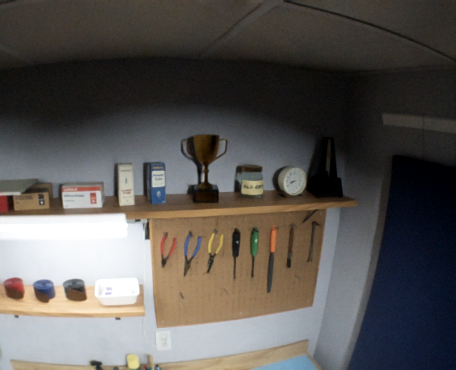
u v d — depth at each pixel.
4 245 1.043
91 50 0.864
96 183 0.992
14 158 0.992
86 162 1.072
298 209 1.074
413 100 0.907
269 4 0.502
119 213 0.925
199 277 1.253
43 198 0.920
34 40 0.641
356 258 1.267
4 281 1.003
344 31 0.619
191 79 1.103
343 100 1.273
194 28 0.694
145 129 1.102
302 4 0.517
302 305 1.425
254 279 1.320
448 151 0.780
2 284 1.060
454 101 0.730
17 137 0.980
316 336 1.540
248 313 1.354
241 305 1.335
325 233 1.393
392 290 0.970
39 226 0.916
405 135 0.967
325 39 0.716
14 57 0.773
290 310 1.408
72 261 1.132
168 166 1.152
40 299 0.991
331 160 1.171
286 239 1.315
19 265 1.075
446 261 0.739
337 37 0.680
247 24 0.644
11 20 0.456
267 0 0.481
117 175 1.025
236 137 1.192
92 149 1.068
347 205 1.126
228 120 1.170
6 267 1.061
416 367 0.789
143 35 0.742
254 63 1.145
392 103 1.013
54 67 0.963
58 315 0.959
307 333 1.515
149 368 1.249
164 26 0.669
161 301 1.236
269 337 1.453
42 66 0.948
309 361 1.415
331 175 1.184
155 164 1.003
